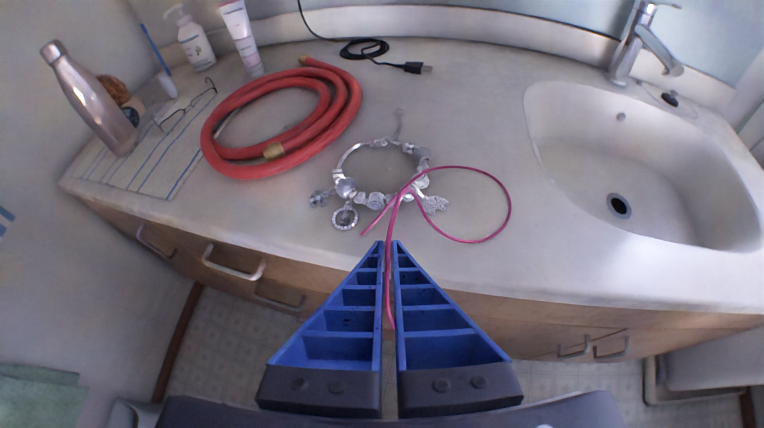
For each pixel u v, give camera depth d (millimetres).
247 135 367
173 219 296
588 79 407
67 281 461
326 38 521
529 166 292
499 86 388
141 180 342
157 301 815
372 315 97
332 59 480
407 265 136
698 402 561
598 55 418
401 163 306
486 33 467
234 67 535
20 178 318
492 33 463
